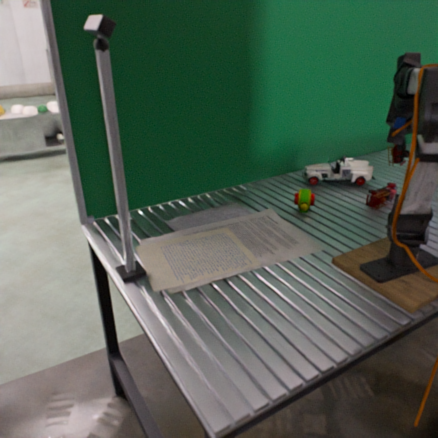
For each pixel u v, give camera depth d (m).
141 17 1.071
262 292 0.888
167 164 1.281
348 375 1.575
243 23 1.234
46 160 4.040
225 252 1.036
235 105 1.333
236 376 0.680
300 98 1.470
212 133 1.327
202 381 0.686
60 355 1.679
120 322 1.860
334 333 0.772
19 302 1.997
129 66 1.103
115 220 1.216
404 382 1.541
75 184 1.129
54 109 4.002
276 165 1.536
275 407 0.672
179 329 0.784
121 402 1.469
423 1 1.616
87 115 1.094
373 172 1.584
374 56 1.588
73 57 1.021
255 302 0.857
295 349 0.751
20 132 3.891
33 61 7.275
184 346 0.743
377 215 1.240
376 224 1.182
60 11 0.967
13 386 1.534
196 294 0.883
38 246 2.495
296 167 1.597
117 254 1.046
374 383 1.539
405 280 0.899
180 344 0.754
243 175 1.467
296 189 1.432
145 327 0.807
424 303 0.836
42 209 2.986
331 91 1.538
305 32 1.369
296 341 0.753
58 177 3.598
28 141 3.958
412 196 0.841
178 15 1.120
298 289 0.898
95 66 1.057
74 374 1.587
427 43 1.729
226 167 1.412
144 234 1.135
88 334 1.791
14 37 6.986
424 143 0.756
